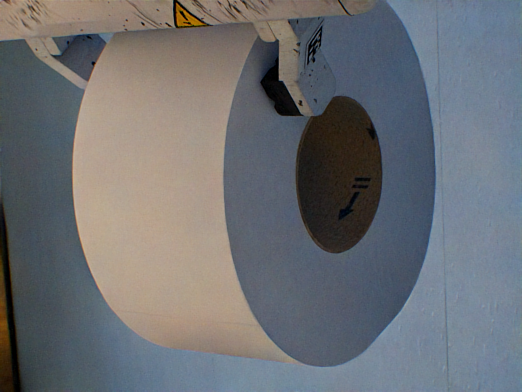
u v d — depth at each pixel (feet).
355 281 1.611
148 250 1.474
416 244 1.730
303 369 3.596
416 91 1.718
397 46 1.674
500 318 2.505
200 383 4.636
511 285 2.452
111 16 1.420
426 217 1.750
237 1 1.308
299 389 3.644
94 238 1.516
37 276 7.967
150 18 1.392
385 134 1.657
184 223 1.430
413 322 2.882
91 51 1.601
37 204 7.674
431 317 2.793
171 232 1.445
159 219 1.450
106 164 1.487
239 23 1.466
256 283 1.446
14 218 8.647
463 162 2.581
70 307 6.986
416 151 1.723
